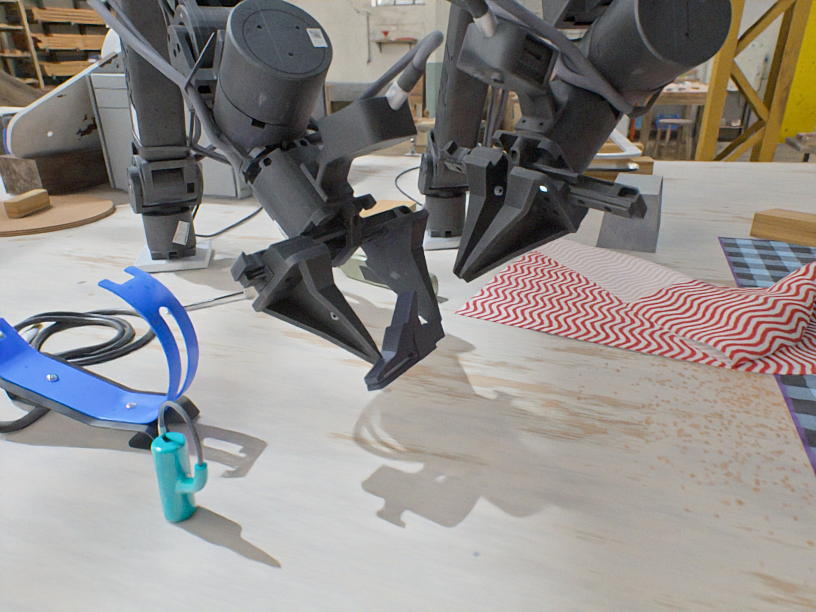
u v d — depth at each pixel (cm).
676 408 47.3
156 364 54.4
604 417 46.2
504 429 44.7
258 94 35.4
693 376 51.7
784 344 54.6
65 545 34.8
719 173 135.4
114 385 46.8
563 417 46.2
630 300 66.4
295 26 36.1
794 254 81.5
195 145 71.0
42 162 112.8
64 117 114.7
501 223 39.3
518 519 36.2
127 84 66.6
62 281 74.1
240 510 37.1
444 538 34.9
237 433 44.5
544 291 69.8
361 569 32.9
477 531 35.4
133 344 56.9
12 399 48.9
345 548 34.2
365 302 67.4
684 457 41.7
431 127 422.6
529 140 39.5
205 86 41.5
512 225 39.2
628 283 70.9
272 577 32.5
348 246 40.2
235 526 35.9
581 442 43.3
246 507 37.4
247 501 37.9
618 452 42.2
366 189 122.2
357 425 45.3
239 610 30.6
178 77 38.7
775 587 31.9
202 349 57.1
